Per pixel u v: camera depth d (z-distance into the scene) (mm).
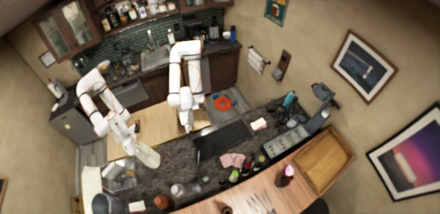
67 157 1472
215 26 1937
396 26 368
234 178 858
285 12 1084
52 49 930
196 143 1124
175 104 987
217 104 2465
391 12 360
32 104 970
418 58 311
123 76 1625
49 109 1320
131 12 1383
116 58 1821
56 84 1261
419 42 282
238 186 800
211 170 1004
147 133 1193
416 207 330
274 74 1490
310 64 1084
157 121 1270
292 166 865
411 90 390
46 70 1181
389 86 522
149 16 1558
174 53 1016
